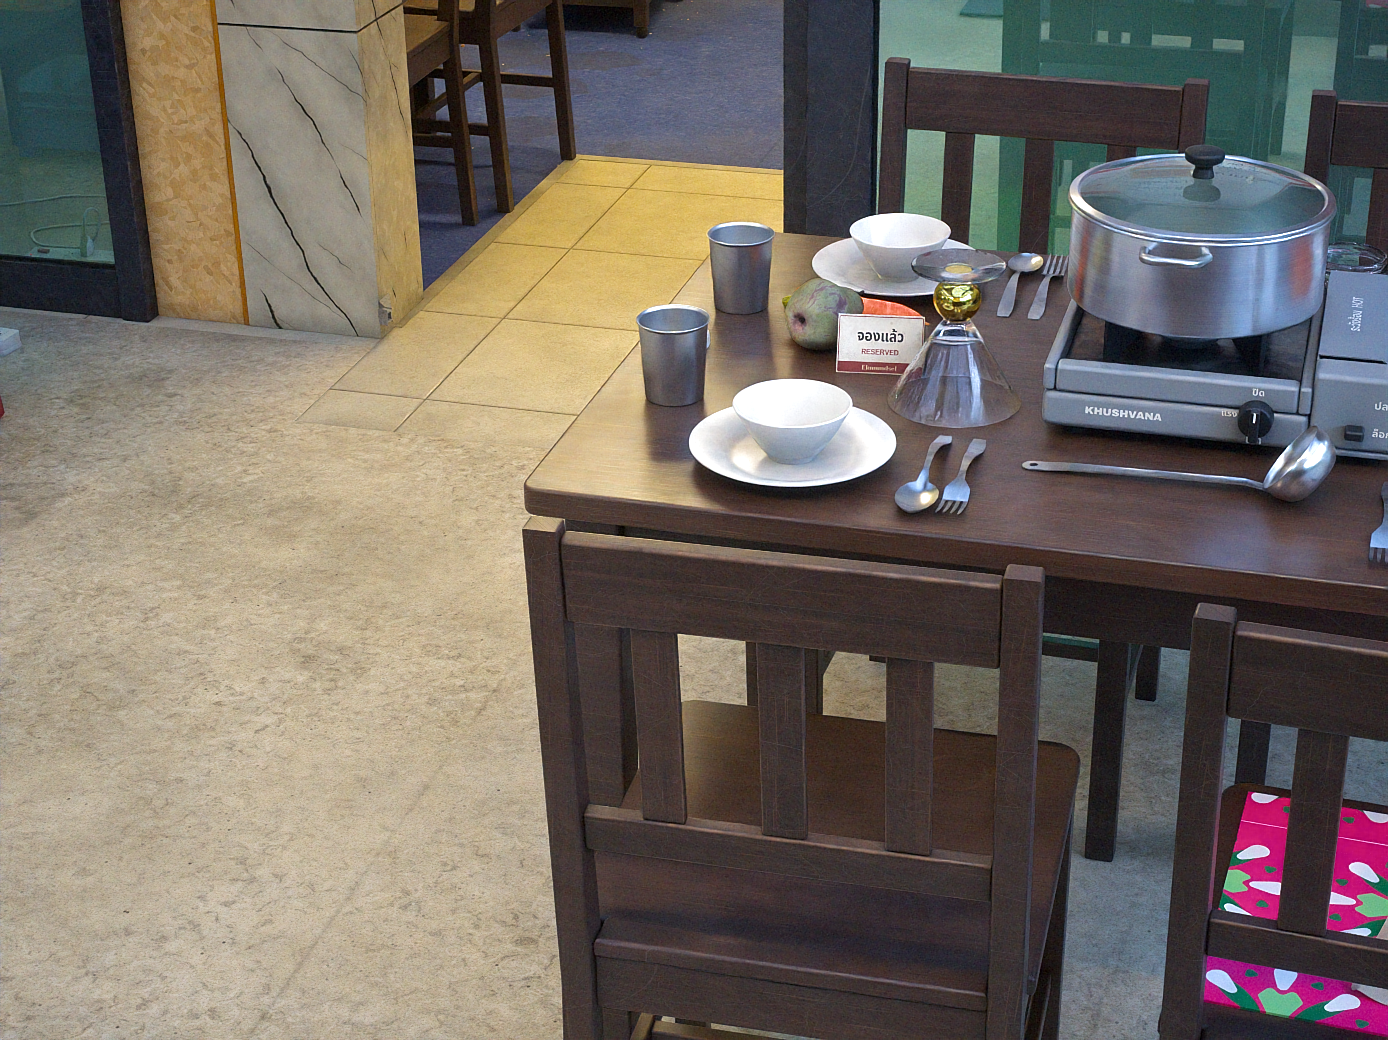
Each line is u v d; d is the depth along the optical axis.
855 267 2.750
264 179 4.492
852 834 2.255
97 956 2.843
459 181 5.102
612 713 2.381
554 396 4.315
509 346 4.531
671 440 2.343
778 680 1.913
